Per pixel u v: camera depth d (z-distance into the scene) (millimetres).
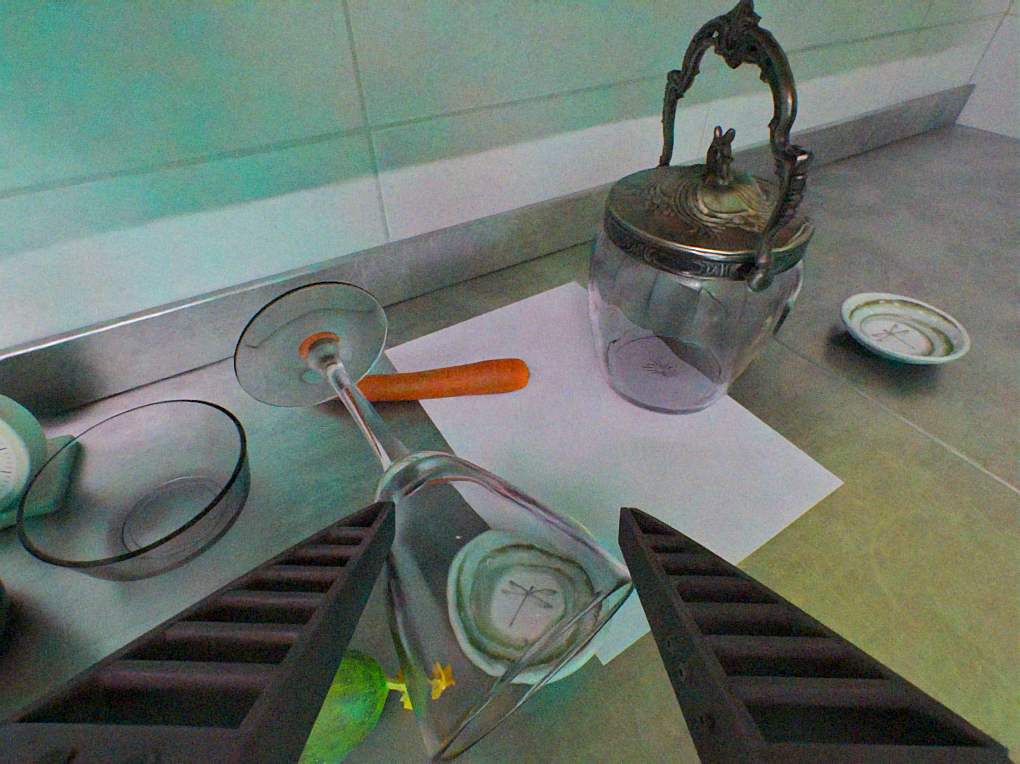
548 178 527
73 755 66
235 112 354
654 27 489
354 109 392
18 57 286
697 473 349
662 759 233
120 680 82
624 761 233
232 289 411
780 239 286
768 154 673
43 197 326
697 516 325
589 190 550
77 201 336
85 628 276
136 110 325
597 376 421
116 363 393
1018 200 668
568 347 448
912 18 692
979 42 820
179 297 405
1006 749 71
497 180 496
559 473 349
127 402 401
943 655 265
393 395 389
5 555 307
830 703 82
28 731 70
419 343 453
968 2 739
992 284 522
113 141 328
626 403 398
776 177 713
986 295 507
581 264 553
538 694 252
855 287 518
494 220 503
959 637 271
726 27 266
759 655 92
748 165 664
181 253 387
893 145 820
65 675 259
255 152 373
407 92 405
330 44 360
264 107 361
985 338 457
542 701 250
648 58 506
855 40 657
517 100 459
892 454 362
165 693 82
